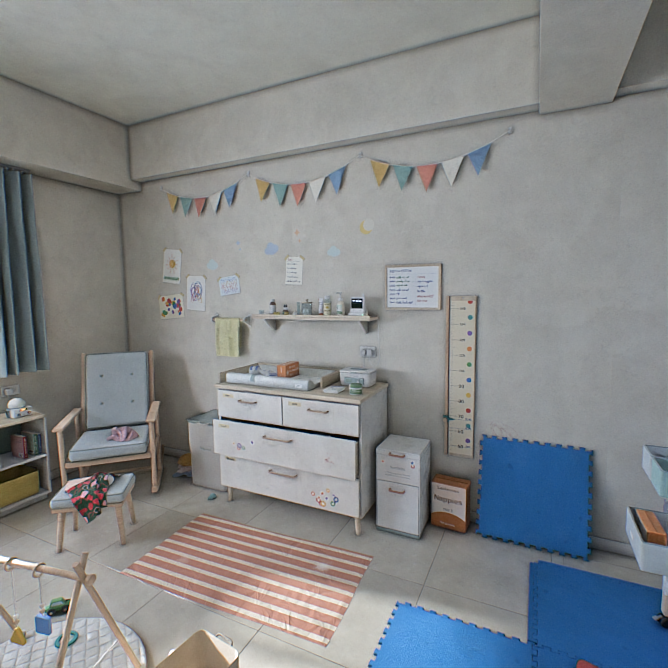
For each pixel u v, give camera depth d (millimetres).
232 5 2124
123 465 3691
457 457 2739
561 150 2328
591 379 2365
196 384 3697
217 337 3442
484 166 2508
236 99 3109
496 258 2525
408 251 2757
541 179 2383
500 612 1954
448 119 2470
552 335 2431
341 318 2828
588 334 2351
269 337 3307
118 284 3922
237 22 2258
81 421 3642
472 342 2615
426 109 2519
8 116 2815
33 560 2378
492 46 2333
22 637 1505
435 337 2731
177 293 3697
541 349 2463
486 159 2500
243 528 2671
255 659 1718
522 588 2110
